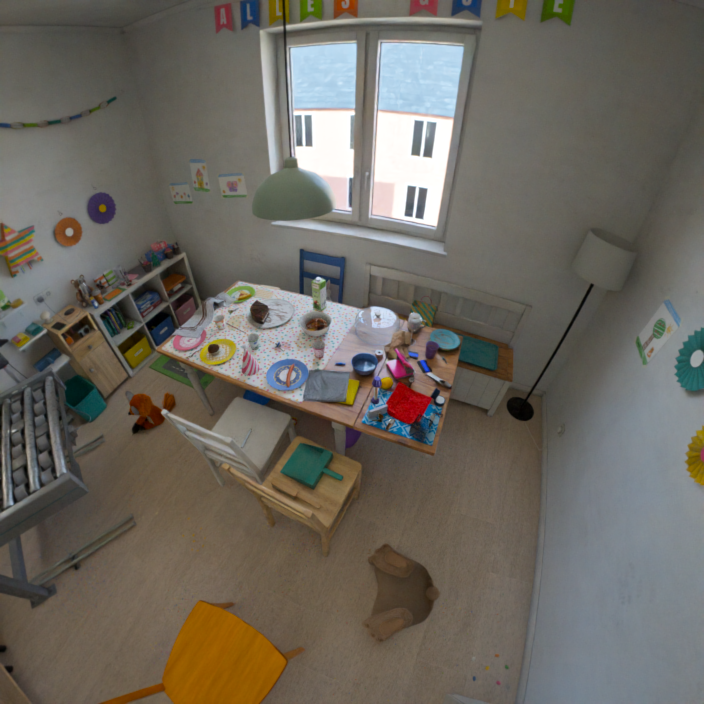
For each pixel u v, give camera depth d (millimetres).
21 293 1682
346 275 2553
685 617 578
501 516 1857
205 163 2228
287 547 1703
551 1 898
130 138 2051
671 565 713
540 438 2290
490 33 1111
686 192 1025
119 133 1942
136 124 2040
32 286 1748
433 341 1776
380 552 1606
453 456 2183
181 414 2337
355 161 2007
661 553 776
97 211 2037
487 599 1496
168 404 2301
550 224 1678
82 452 1953
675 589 657
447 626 1402
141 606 1352
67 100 1464
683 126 1007
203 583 1500
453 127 1631
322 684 1190
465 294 2207
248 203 2383
